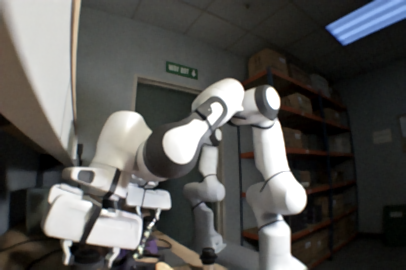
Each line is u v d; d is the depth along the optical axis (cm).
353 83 313.3
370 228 260.4
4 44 6.1
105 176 35.3
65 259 28.7
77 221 31.3
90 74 164.5
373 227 256.6
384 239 236.6
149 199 80.1
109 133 39.2
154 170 35.5
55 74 15.7
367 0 153.1
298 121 264.3
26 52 7.4
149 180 43.8
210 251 49.1
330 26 201.0
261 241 64.9
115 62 178.8
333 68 292.1
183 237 191.6
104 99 168.0
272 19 200.2
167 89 214.4
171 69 209.4
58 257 48.9
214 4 182.3
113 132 39.3
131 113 42.6
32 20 7.1
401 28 178.3
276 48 252.5
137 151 42.5
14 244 50.4
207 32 224.7
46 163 129.5
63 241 29.3
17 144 81.1
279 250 60.7
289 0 171.3
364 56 249.5
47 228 26.9
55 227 28.0
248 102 64.4
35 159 120.7
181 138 36.9
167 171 35.4
